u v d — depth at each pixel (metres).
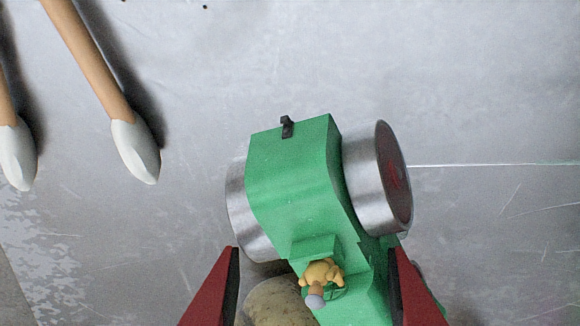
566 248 0.510
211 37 0.420
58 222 0.523
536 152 0.459
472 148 0.460
